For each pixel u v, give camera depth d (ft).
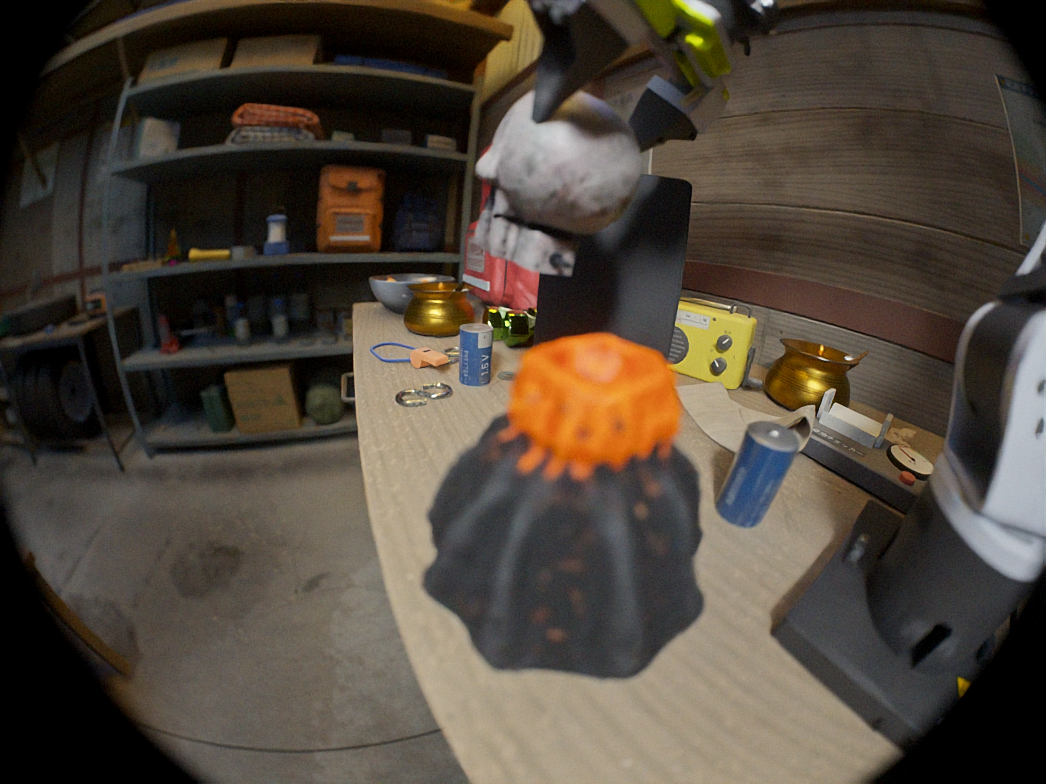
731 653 0.238
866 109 0.772
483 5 4.516
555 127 0.443
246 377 3.399
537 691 0.221
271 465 3.470
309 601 1.854
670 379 0.310
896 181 0.754
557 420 0.302
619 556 0.246
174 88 1.637
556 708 0.199
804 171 1.175
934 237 0.641
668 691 0.206
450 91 3.935
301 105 3.614
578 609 0.262
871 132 0.789
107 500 1.298
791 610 0.244
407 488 0.555
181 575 1.324
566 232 0.591
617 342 0.413
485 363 1.038
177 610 0.959
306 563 2.250
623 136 0.472
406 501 0.520
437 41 3.799
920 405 0.749
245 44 2.038
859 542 0.293
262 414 3.624
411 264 5.734
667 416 0.302
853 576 0.252
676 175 1.898
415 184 5.330
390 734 0.918
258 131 2.761
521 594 0.263
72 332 1.196
